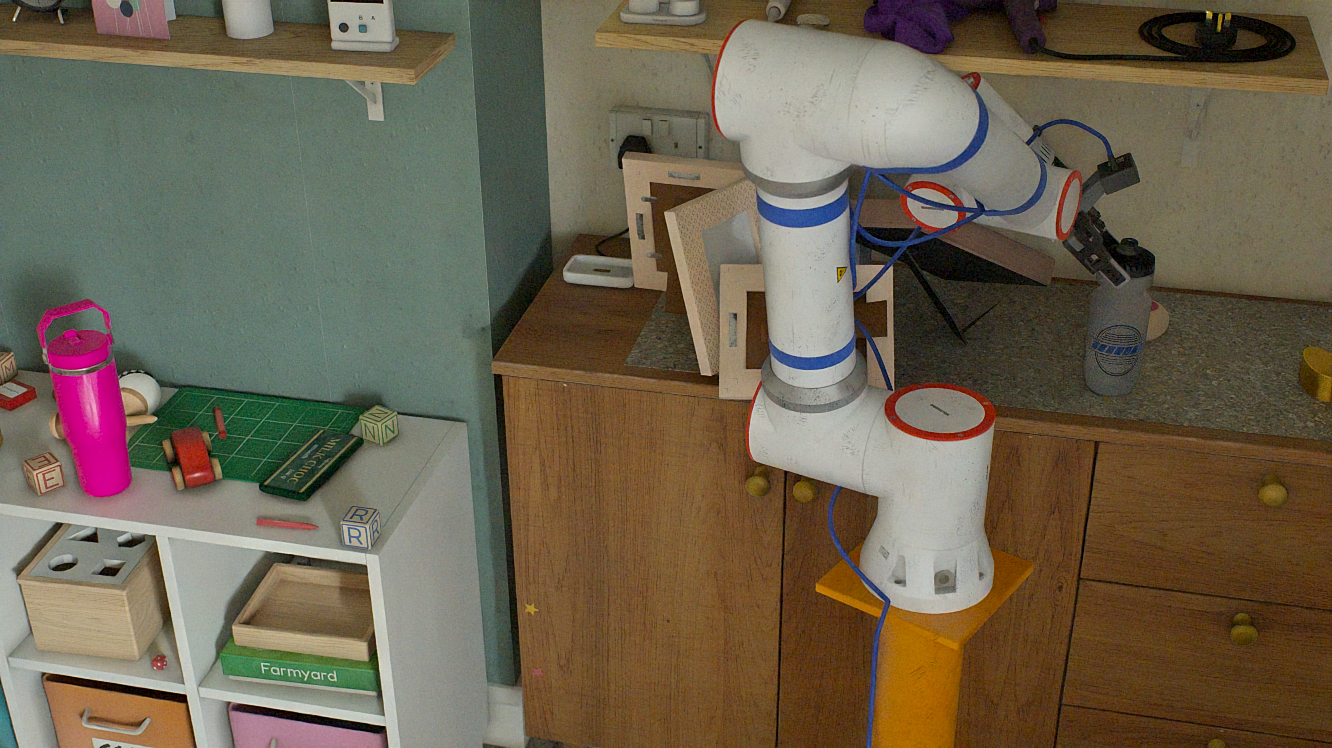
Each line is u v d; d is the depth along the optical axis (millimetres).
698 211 2079
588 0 2371
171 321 2448
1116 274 1974
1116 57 1997
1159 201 2319
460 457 2381
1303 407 2056
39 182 2382
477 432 2416
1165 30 2103
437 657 2376
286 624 2330
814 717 2354
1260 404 2063
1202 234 2327
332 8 2031
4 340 2541
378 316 2358
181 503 2211
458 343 2348
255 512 2191
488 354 2345
